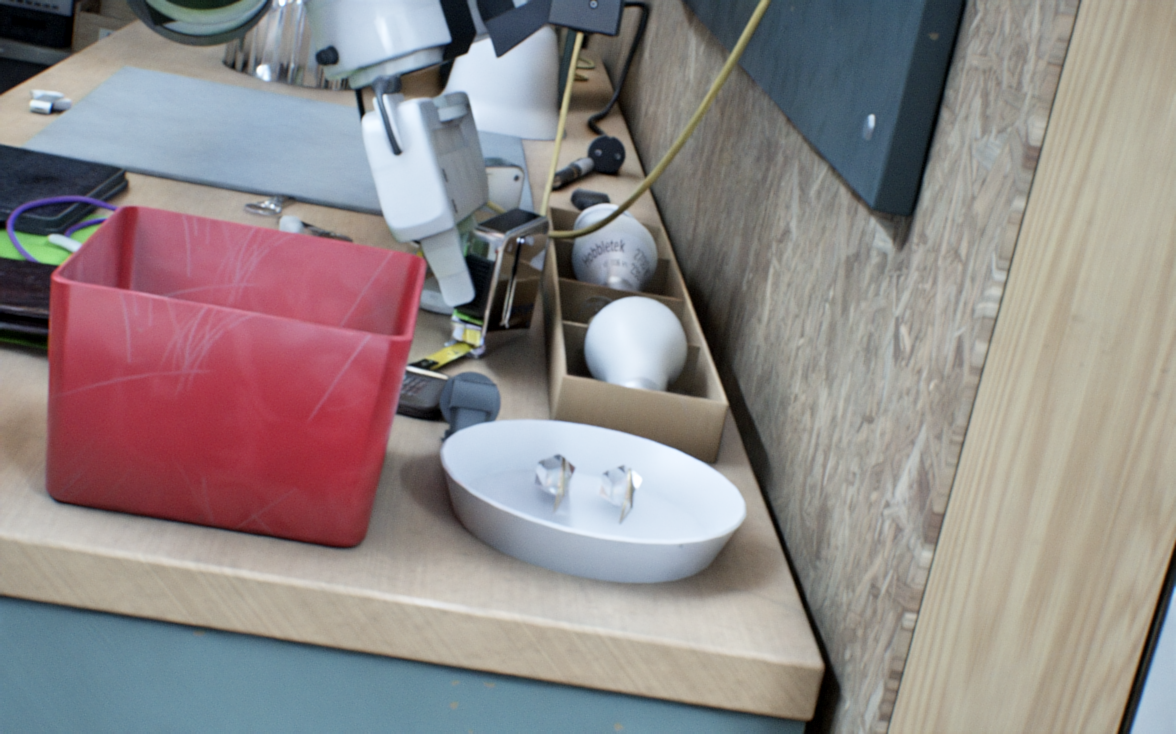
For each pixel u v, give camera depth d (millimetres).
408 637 750
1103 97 642
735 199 1276
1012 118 670
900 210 784
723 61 1455
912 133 774
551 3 1052
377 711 770
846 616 783
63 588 738
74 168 1292
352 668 764
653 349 1015
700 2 1515
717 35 1374
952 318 703
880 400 789
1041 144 647
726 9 1350
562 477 836
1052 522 687
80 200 1207
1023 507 685
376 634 749
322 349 745
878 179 781
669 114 1764
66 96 1610
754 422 1065
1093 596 697
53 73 1703
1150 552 693
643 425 977
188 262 880
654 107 1912
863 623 754
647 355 1010
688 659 758
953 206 728
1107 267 660
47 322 939
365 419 756
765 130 1201
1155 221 655
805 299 981
